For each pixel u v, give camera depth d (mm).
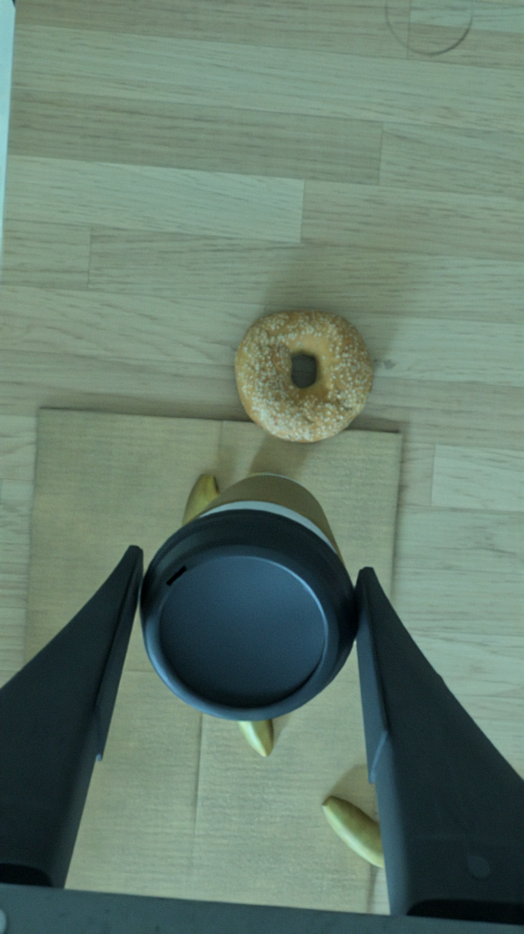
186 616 208
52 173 469
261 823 481
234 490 256
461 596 488
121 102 470
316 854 483
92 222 471
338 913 128
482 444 486
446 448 485
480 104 480
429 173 480
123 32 469
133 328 474
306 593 204
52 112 468
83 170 470
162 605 205
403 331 482
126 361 474
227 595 205
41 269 470
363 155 478
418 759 164
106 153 470
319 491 477
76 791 156
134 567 216
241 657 210
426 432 484
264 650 209
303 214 477
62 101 468
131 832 477
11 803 145
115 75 469
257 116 474
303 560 200
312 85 475
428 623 487
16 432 472
